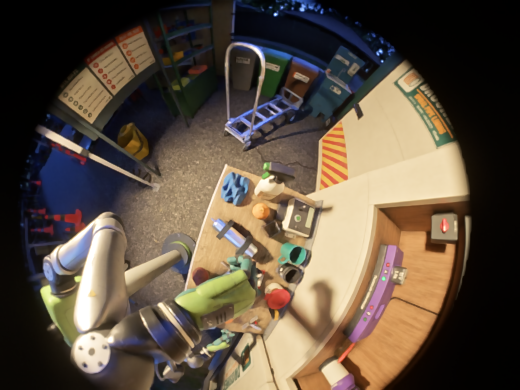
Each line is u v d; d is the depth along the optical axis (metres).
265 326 0.477
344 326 0.196
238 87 1.439
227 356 0.601
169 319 0.065
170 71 0.940
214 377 0.680
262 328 0.475
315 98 1.190
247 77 1.181
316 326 0.245
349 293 0.209
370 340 0.157
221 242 0.483
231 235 0.425
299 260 0.428
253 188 0.507
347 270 0.251
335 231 0.361
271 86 1.266
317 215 0.489
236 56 0.778
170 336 0.052
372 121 0.299
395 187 0.151
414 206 0.115
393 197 0.157
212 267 0.474
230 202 0.495
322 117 1.447
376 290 0.171
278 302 0.414
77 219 0.986
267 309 0.484
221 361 0.656
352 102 0.947
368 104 0.285
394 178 0.154
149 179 1.260
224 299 0.105
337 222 0.363
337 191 0.400
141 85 1.251
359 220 0.264
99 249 0.087
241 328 0.466
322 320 0.240
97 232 0.118
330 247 0.360
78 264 0.119
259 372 0.245
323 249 0.394
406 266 0.177
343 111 1.222
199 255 0.472
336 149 0.658
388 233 0.228
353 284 0.211
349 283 0.225
